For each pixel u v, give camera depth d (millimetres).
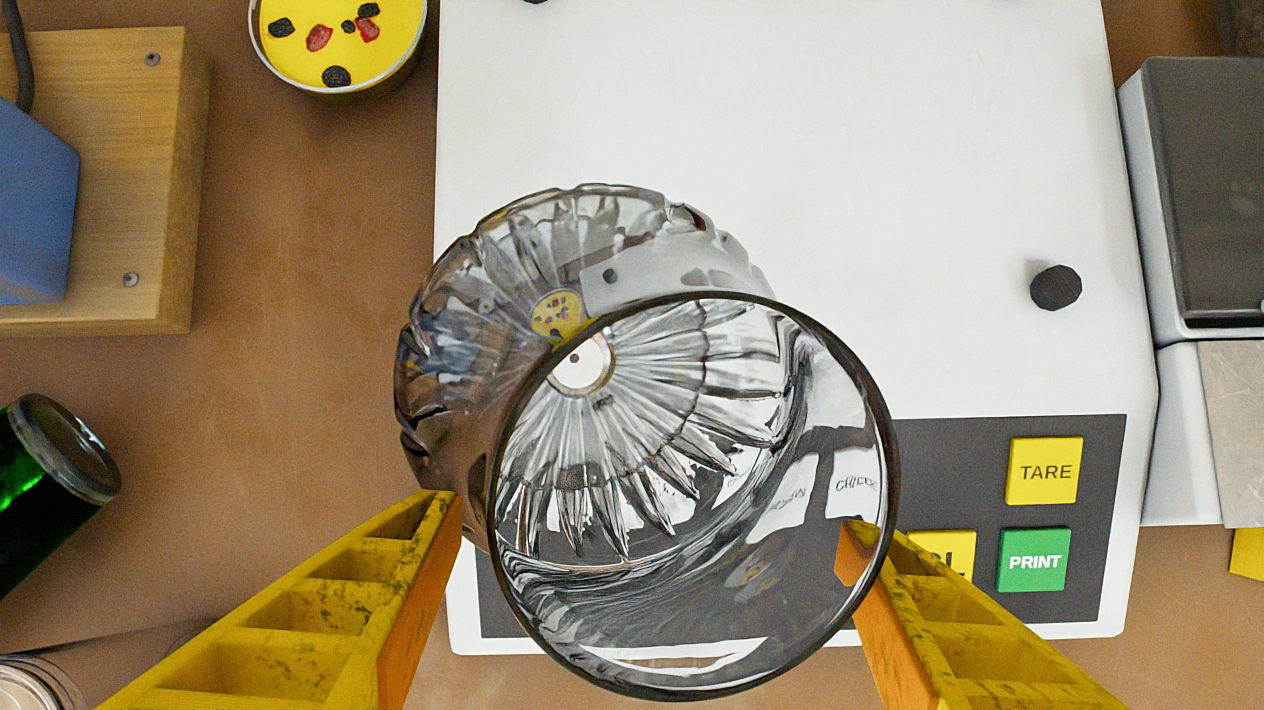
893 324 367
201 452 442
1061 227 376
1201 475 342
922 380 363
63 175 409
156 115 440
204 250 463
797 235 375
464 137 384
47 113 440
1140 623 425
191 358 451
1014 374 363
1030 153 382
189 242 453
